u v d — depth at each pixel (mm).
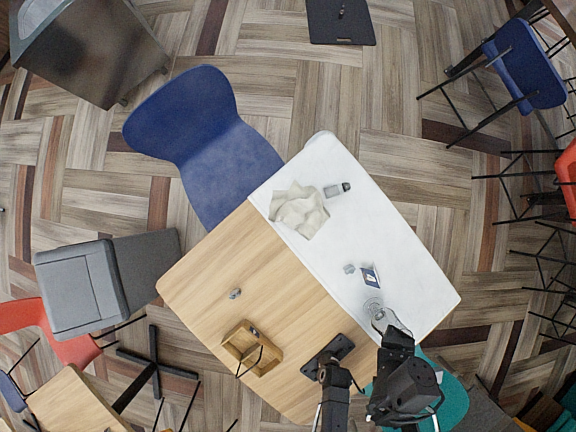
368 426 1361
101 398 651
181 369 1360
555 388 1347
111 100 1224
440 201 1396
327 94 1412
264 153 937
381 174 1400
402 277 642
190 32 1425
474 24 1426
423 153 1403
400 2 1429
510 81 755
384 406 281
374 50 1418
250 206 648
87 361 935
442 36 1422
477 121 1407
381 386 315
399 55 1418
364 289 642
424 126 1407
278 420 1365
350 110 1409
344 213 646
